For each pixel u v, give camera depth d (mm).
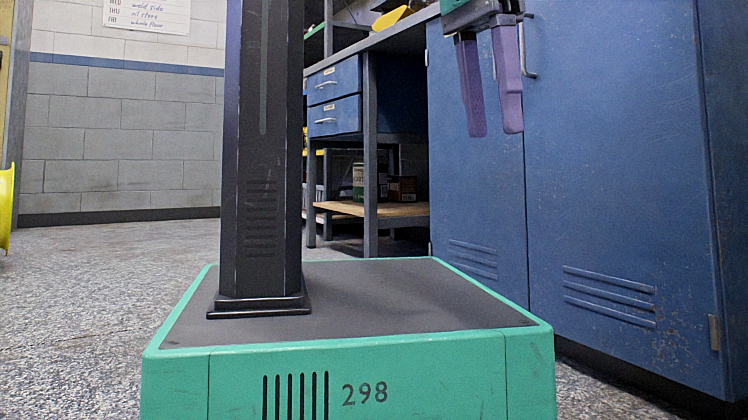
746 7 812
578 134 903
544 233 965
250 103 556
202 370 423
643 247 780
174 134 3344
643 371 825
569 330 900
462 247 1196
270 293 537
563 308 915
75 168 3035
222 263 548
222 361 427
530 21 1025
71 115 3053
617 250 820
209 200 3415
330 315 529
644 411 759
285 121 561
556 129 950
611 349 822
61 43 3064
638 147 795
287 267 546
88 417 742
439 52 1323
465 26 439
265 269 539
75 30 3109
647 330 767
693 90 721
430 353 459
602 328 839
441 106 1304
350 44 2977
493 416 463
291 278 551
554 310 933
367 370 448
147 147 3252
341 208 1948
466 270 1175
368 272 737
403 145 2523
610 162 840
